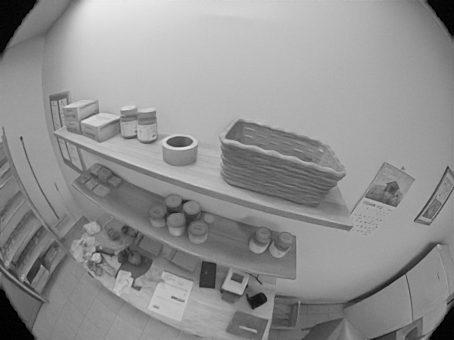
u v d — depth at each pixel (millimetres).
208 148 497
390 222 504
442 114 179
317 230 629
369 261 690
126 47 391
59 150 938
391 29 156
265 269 521
